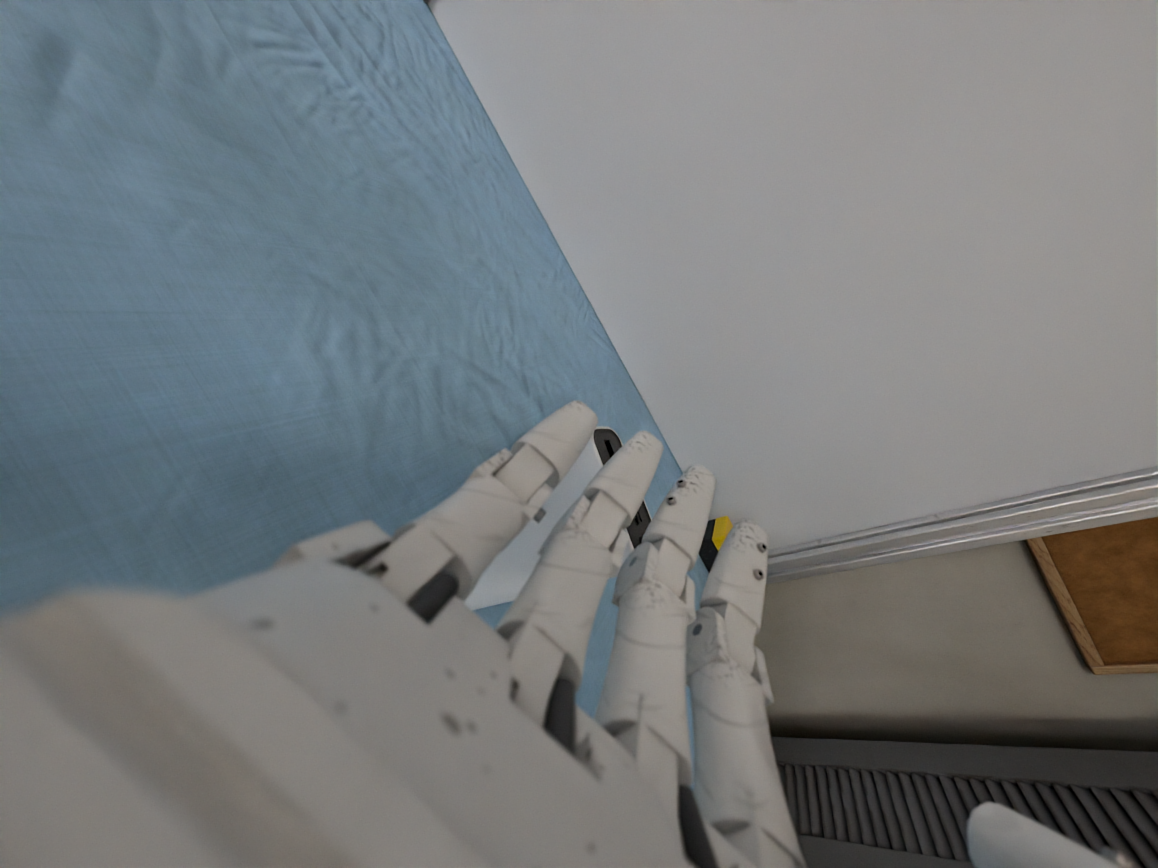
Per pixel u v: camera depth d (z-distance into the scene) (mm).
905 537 530
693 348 620
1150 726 773
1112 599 731
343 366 246
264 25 317
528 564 190
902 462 538
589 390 524
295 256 251
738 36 482
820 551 591
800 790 933
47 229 163
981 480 505
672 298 611
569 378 491
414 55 523
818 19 446
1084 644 765
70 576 131
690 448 672
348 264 283
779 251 530
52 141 176
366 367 259
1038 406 460
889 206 467
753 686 69
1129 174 382
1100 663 763
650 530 92
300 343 229
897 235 471
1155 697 756
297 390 217
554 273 599
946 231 451
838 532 604
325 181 299
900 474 544
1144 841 633
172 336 182
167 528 154
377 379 262
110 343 164
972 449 500
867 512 577
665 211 579
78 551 135
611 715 50
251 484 182
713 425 642
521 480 73
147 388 167
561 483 178
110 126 197
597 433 176
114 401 157
